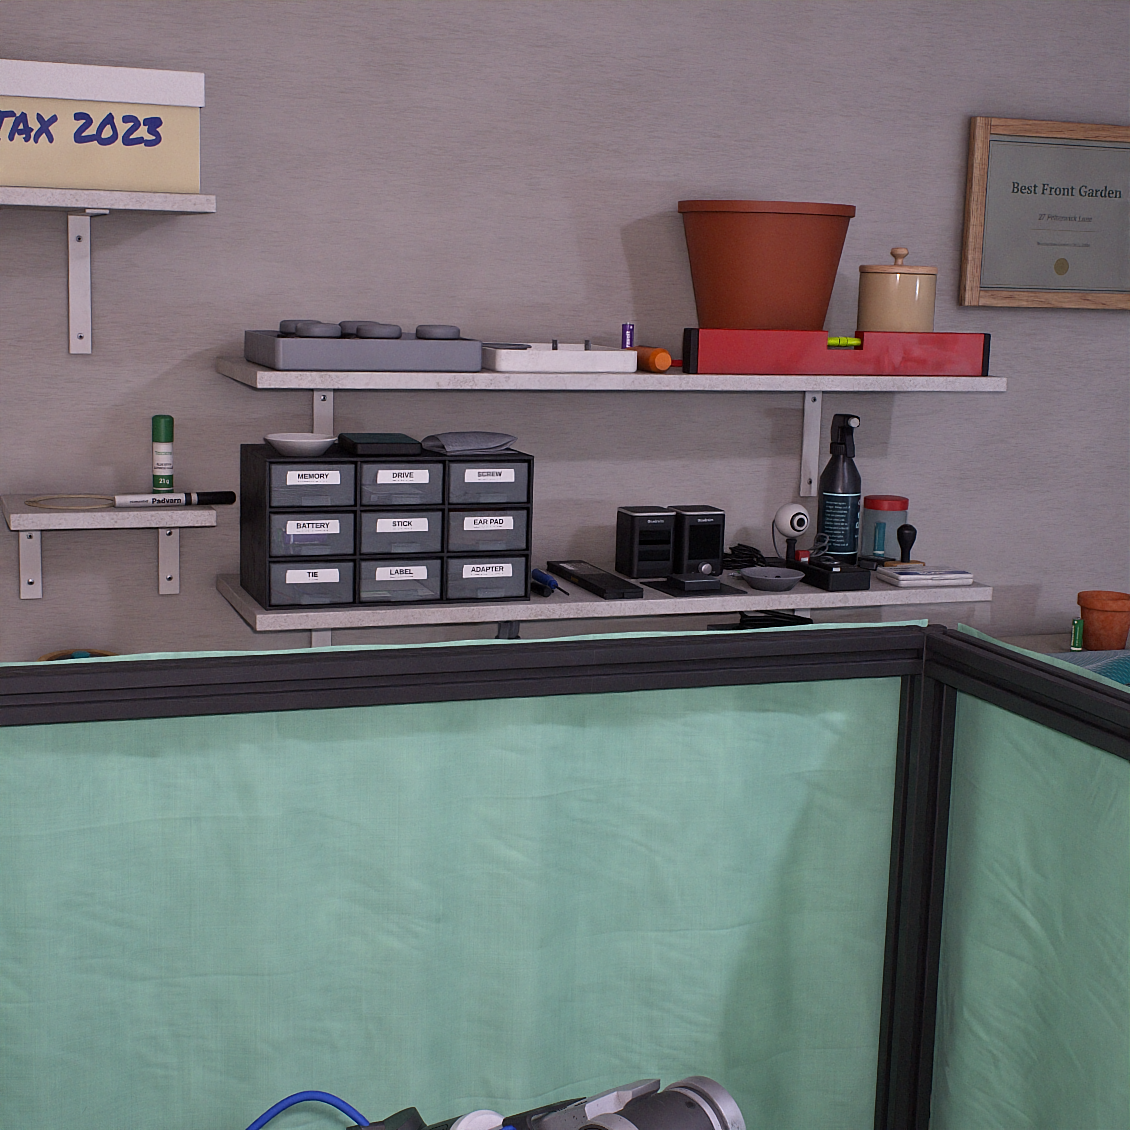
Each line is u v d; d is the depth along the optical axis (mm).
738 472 2415
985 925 1729
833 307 2424
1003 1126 1731
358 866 1628
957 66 2430
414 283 2223
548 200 2265
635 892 1733
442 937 1661
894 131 2413
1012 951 1702
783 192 2372
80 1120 1569
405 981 1650
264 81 2123
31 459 2101
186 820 1572
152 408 2139
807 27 2346
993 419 2538
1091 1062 1577
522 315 2277
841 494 2366
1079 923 1597
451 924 1666
